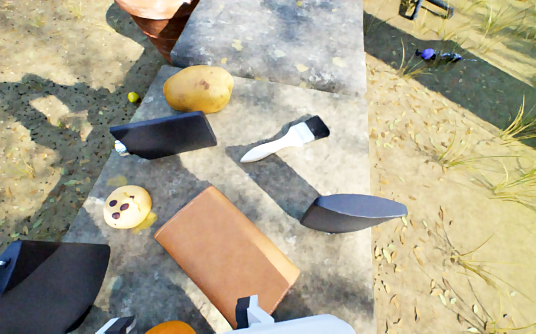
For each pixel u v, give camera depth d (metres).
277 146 0.341
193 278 0.250
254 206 0.311
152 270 0.267
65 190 0.992
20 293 0.170
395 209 0.192
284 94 0.408
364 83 0.437
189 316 0.249
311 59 0.457
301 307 0.261
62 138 1.104
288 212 0.311
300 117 0.387
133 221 0.280
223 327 0.247
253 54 0.451
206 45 0.452
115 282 0.258
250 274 0.254
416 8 1.740
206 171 0.329
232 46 0.457
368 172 0.350
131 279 0.261
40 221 0.925
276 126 0.375
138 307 0.250
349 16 0.538
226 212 0.285
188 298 0.257
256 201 0.314
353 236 0.303
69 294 0.213
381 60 1.553
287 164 0.344
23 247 0.174
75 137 1.110
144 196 0.295
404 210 0.192
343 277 0.279
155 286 0.260
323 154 0.357
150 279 0.262
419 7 1.746
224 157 0.342
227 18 0.497
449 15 1.656
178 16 1.013
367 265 0.288
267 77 0.444
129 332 0.136
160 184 0.315
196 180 0.322
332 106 0.404
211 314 0.252
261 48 0.461
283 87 0.416
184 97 0.319
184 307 0.253
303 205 0.317
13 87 1.215
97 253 0.250
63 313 0.211
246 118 0.378
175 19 1.038
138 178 0.316
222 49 0.450
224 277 0.250
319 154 0.357
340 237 0.301
